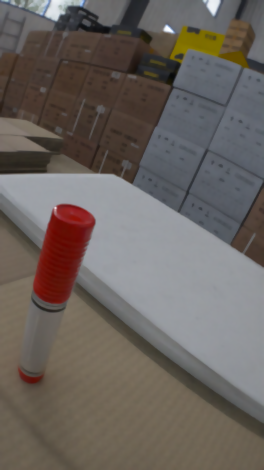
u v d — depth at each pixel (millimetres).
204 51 1948
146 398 178
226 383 196
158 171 1858
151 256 332
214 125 1595
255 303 325
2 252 261
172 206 1853
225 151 1576
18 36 3557
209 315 266
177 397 187
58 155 673
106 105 2020
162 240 387
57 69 2248
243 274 393
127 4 4784
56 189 404
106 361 198
